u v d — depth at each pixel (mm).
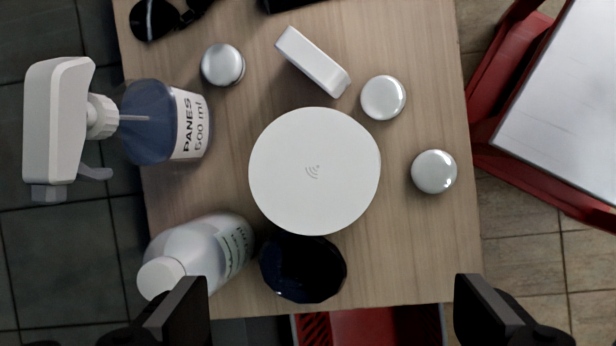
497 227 1197
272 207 343
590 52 456
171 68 488
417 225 460
